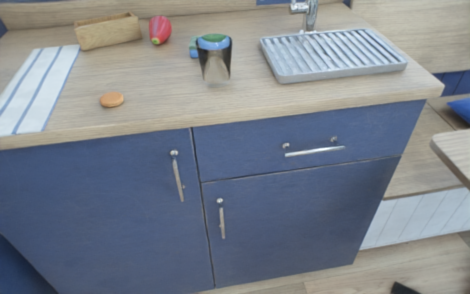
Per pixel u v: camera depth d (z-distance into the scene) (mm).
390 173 886
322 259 1168
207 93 673
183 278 1086
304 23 858
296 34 827
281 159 774
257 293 1271
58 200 738
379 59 728
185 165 732
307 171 821
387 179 903
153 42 827
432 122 1320
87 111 631
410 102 720
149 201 794
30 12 929
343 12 1003
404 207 1157
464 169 732
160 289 1111
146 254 949
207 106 637
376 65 698
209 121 634
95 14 963
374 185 912
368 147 798
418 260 1357
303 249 1094
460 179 735
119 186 741
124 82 711
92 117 616
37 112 628
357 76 710
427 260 1355
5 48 859
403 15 1123
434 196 1144
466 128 1287
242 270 1121
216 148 713
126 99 660
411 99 687
